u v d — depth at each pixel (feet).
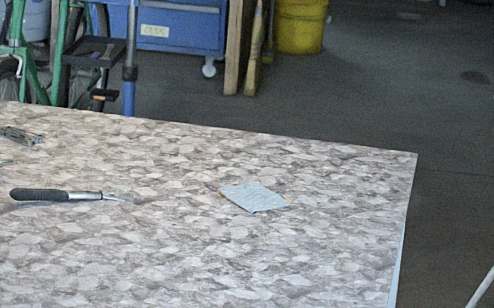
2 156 9.327
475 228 16.163
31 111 10.332
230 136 10.115
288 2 23.900
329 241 8.316
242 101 20.435
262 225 8.487
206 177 9.238
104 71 17.154
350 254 8.145
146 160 9.474
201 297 7.419
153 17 21.078
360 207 8.908
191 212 8.607
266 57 22.506
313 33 23.265
